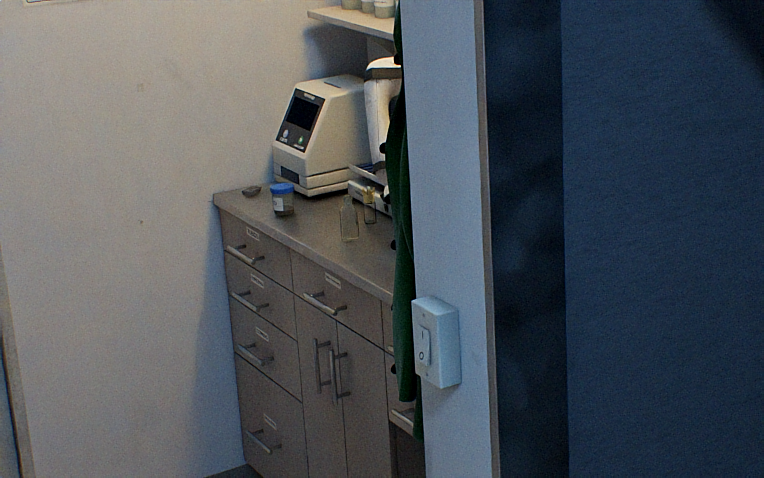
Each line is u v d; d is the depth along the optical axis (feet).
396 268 7.281
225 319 12.899
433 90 6.288
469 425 6.658
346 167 12.223
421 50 6.304
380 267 10.460
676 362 7.128
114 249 12.184
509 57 5.945
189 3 11.953
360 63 12.916
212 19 12.091
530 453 6.575
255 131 12.562
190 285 12.634
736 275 7.179
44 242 11.860
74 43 11.555
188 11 11.966
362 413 10.870
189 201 12.418
